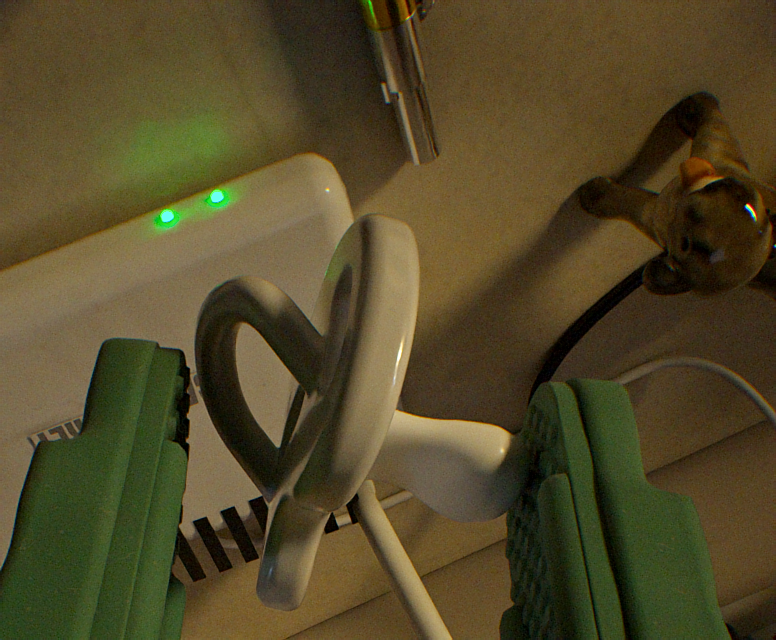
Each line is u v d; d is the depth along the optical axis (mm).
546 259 389
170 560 123
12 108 311
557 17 325
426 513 475
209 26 306
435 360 413
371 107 334
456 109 340
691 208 303
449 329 403
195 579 429
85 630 111
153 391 140
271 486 158
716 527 465
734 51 345
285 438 158
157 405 138
